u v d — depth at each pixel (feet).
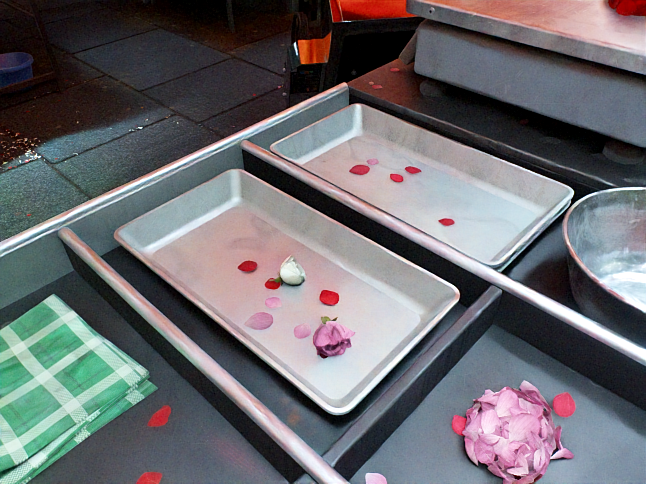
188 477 1.264
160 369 1.501
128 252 1.884
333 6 5.637
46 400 1.405
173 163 1.954
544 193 1.943
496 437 1.252
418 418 1.371
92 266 1.594
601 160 1.936
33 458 1.286
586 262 1.727
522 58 1.968
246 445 1.322
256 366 1.502
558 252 1.846
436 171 2.175
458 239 1.847
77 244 1.654
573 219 1.614
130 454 1.310
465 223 1.913
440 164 2.191
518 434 1.246
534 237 1.738
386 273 1.710
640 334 1.381
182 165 1.970
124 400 1.419
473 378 1.460
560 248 1.861
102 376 1.454
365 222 1.799
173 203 1.928
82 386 1.431
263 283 1.747
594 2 2.009
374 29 5.771
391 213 1.791
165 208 1.910
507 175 2.022
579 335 1.399
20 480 1.245
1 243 1.619
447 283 1.583
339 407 1.376
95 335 1.564
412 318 1.621
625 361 1.338
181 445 1.326
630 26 1.809
